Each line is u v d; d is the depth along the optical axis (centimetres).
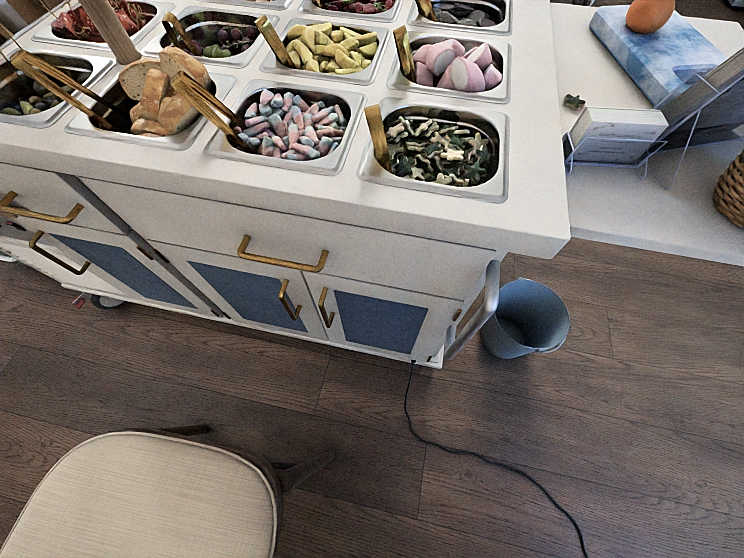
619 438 96.4
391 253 43.4
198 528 46.7
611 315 115.0
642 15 48.6
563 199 36.1
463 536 85.3
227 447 55.2
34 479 91.0
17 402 100.5
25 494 89.3
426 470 92.4
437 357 88.7
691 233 36.2
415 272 46.4
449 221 34.9
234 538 46.3
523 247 36.0
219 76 46.2
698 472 92.4
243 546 45.9
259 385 103.2
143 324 112.7
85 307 115.7
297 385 103.3
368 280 51.8
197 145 40.0
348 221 38.8
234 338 110.5
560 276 122.3
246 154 38.7
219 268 60.5
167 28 45.9
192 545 45.8
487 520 87.0
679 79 45.0
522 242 35.3
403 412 99.6
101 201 51.1
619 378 104.7
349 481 91.0
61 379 103.9
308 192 36.5
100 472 50.0
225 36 54.6
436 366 89.1
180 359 107.0
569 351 108.8
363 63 48.9
